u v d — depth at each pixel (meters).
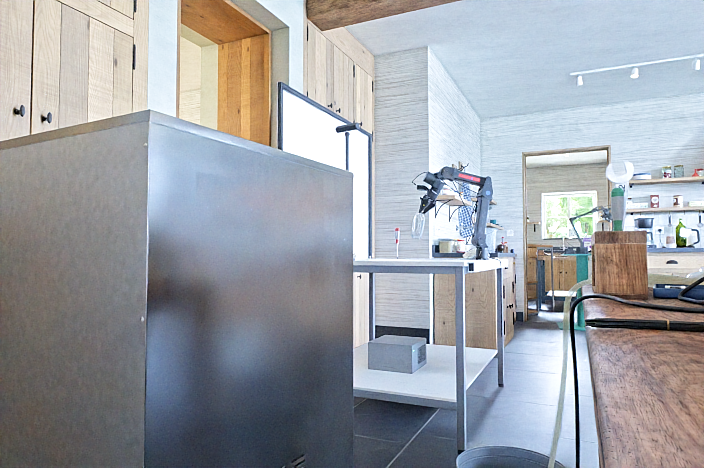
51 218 0.940
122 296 0.830
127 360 0.818
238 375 0.989
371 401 2.792
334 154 3.093
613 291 0.845
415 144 4.209
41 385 0.937
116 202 0.846
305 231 1.213
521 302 6.131
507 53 4.352
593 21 3.755
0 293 1.021
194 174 0.897
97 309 0.862
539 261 7.521
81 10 1.785
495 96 5.537
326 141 2.988
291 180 1.165
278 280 1.112
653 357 0.363
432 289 4.186
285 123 2.583
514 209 6.207
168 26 2.167
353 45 3.988
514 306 5.990
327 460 1.282
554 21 3.754
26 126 1.598
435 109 4.380
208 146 0.929
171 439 0.839
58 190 0.932
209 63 3.366
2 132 1.531
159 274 0.824
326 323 1.291
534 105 5.873
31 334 0.959
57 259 0.926
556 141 6.024
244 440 1.001
